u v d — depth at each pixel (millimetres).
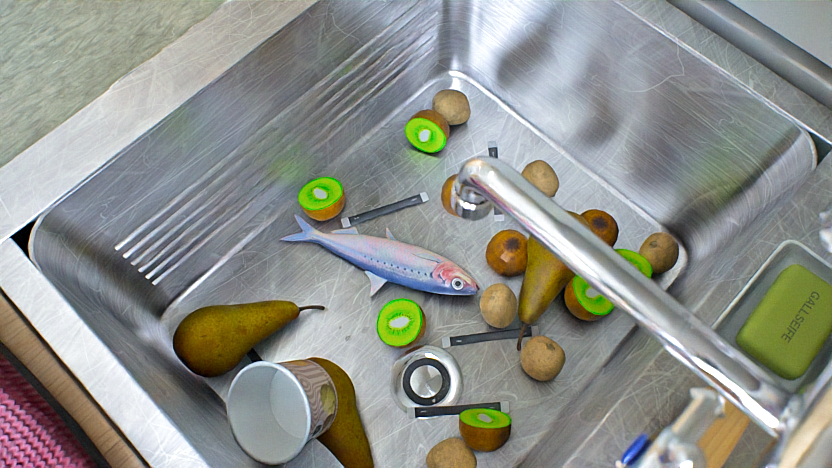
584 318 770
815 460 226
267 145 748
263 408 698
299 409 691
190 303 807
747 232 637
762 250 554
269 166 753
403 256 794
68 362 519
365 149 889
